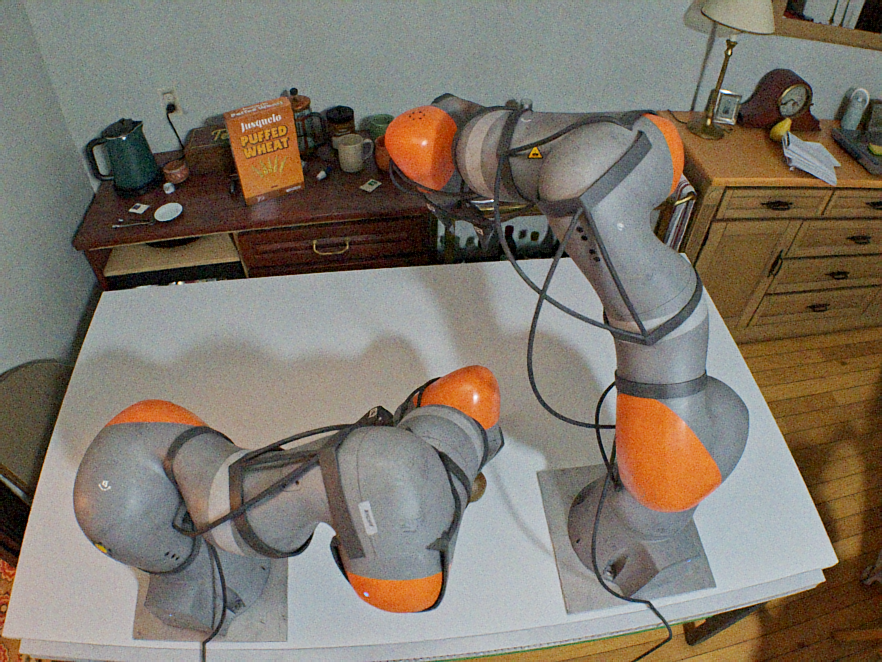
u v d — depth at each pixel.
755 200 1.873
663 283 0.678
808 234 2.036
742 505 1.146
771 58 1.956
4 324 1.388
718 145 1.917
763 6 1.538
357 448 0.589
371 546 0.569
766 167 1.836
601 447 0.956
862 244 2.059
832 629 1.641
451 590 1.035
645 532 0.926
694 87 2.036
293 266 1.796
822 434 2.179
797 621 1.673
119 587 0.999
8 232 1.422
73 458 1.186
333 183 1.756
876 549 1.824
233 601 0.984
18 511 1.320
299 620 0.987
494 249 2.545
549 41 1.848
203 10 1.591
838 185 1.849
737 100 1.977
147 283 1.784
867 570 1.727
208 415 1.282
